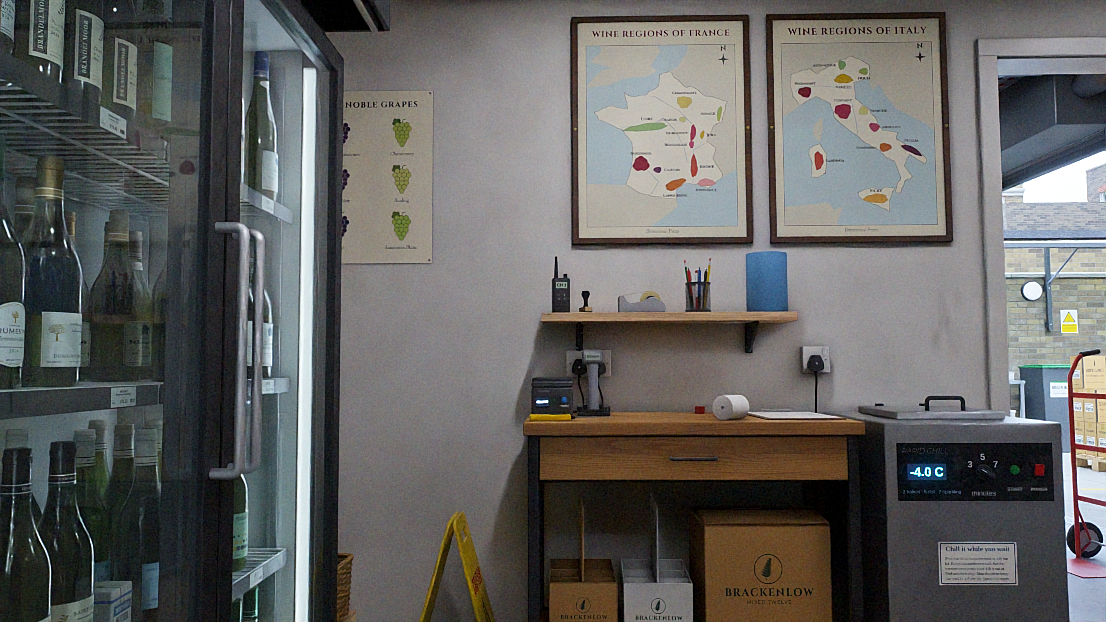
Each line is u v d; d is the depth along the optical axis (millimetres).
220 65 1209
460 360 2711
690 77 2741
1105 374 8315
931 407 2438
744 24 2742
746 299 2605
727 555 2256
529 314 2715
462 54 2776
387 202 2747
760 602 2248
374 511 2686
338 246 1822
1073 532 4464
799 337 2690
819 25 2742
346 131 2766
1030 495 2096
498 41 2776
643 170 2725
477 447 2692
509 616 2655
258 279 1242
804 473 2180
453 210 2743
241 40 1287
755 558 2255
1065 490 6860
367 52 2784
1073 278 10605
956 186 2709
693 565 2442
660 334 2701
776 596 2249
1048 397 9757
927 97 2718
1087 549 4456
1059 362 10541
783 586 2250
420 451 2695
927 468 2105
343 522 2687
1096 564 4301
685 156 2724
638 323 2685
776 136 2721
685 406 2684
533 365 2704
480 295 2723
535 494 2196
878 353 2681
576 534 2667
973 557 2093
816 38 2739
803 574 2252
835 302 2694
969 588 2089
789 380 2682
